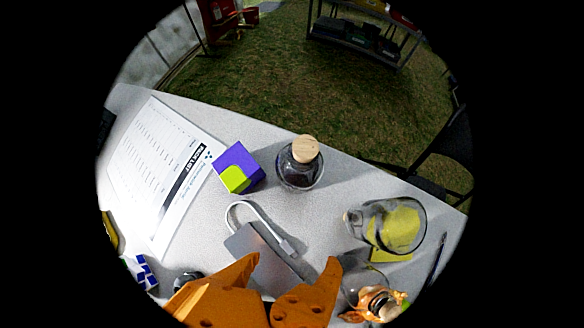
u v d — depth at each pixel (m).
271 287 0.130
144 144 0.193
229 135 0.193
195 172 0.178
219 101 1.113
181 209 0.163
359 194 0.168
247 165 0.139
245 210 0.165
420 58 1.456
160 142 0.193
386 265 0.139
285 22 1.570
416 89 1.193
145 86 0.993
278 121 1.041
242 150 0.143
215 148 0.187
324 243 0.152
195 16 1.009
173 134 0.196
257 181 0.168
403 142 0.990
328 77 1.179
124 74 0.699
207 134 0.194
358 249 0.148
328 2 2.049
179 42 1.074
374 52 1.213
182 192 0.170
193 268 0.141
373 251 0.140
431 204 0.158
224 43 1.358
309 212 0.163
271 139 0.190
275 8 1.813
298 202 0.167
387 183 0.171
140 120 0.210
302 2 1.950
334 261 0.091
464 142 0.244
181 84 1.206
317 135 1.005
